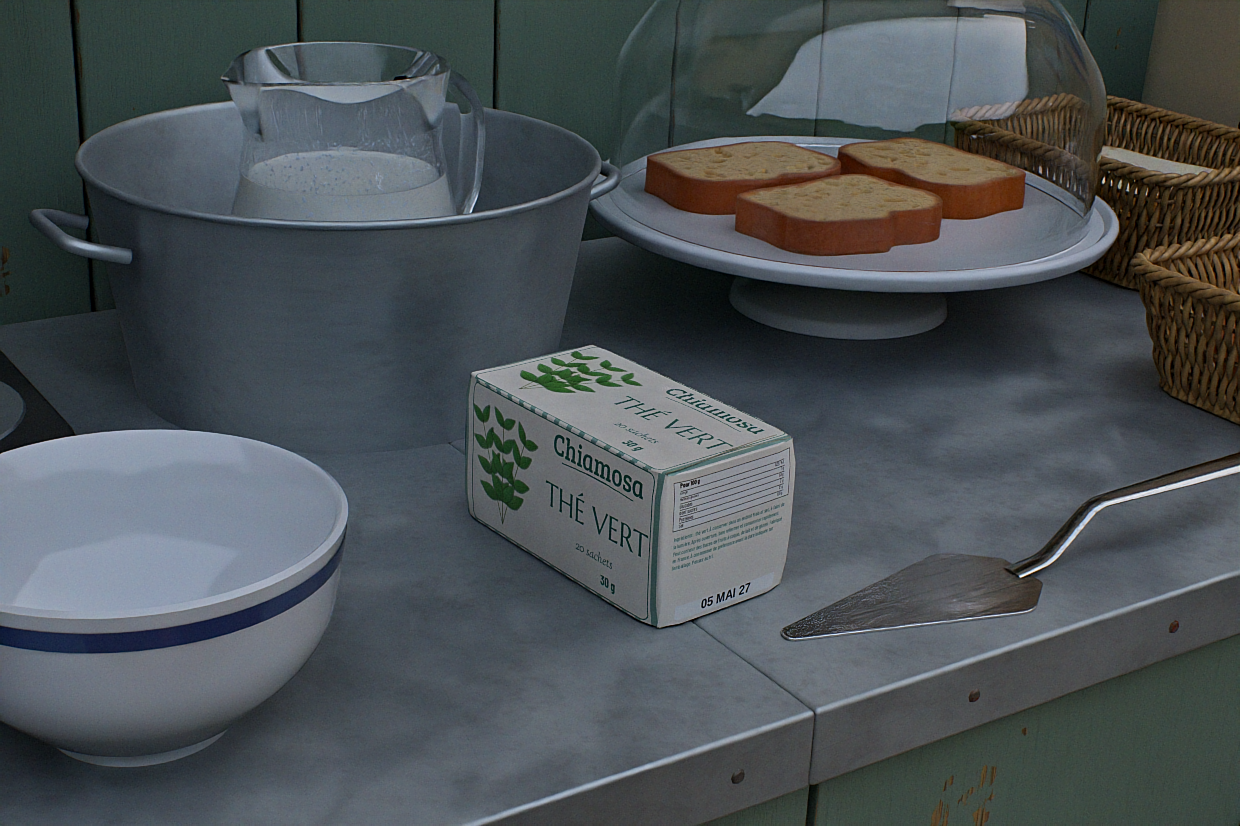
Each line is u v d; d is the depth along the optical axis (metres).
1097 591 0.728
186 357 0.818
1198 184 1.055
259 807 0.566
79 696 0.534
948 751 0.701
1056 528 0.782
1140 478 0.836
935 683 0.665
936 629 0.693
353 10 1.020
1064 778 0.750
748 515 0.691
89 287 0.990
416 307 0.796
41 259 0.969
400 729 0.612
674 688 0.644
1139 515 0.798
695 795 0.614
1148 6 1.375
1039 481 0.828
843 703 0.641
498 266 0.810
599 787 0.588
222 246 0.776
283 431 0.819
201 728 0.562
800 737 0.634
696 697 0.639
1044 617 0.706
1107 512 0.800
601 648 0.668
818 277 0.897
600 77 1.125
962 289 0.905
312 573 0.561
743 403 0.903
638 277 1.087
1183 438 0.884
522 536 0.738
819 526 0.774
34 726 0.547
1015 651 0.685
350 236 0.769
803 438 0.864
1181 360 0.920
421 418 0.827
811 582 0.725
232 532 0.650
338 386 0.807
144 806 0.564
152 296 0.813
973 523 0.783
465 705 0.628
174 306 0.806
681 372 0.940
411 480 0.800
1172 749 0.787
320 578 0.567
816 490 0.809
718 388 0.921
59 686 0.532
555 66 1.105
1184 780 0.801
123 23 0.951
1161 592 0.730
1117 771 0.770
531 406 0.714
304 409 0.812
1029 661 0.692
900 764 0.687
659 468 0.663
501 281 0.816
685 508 0.668
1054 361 0.980
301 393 0.808
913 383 0.940
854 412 0.898
